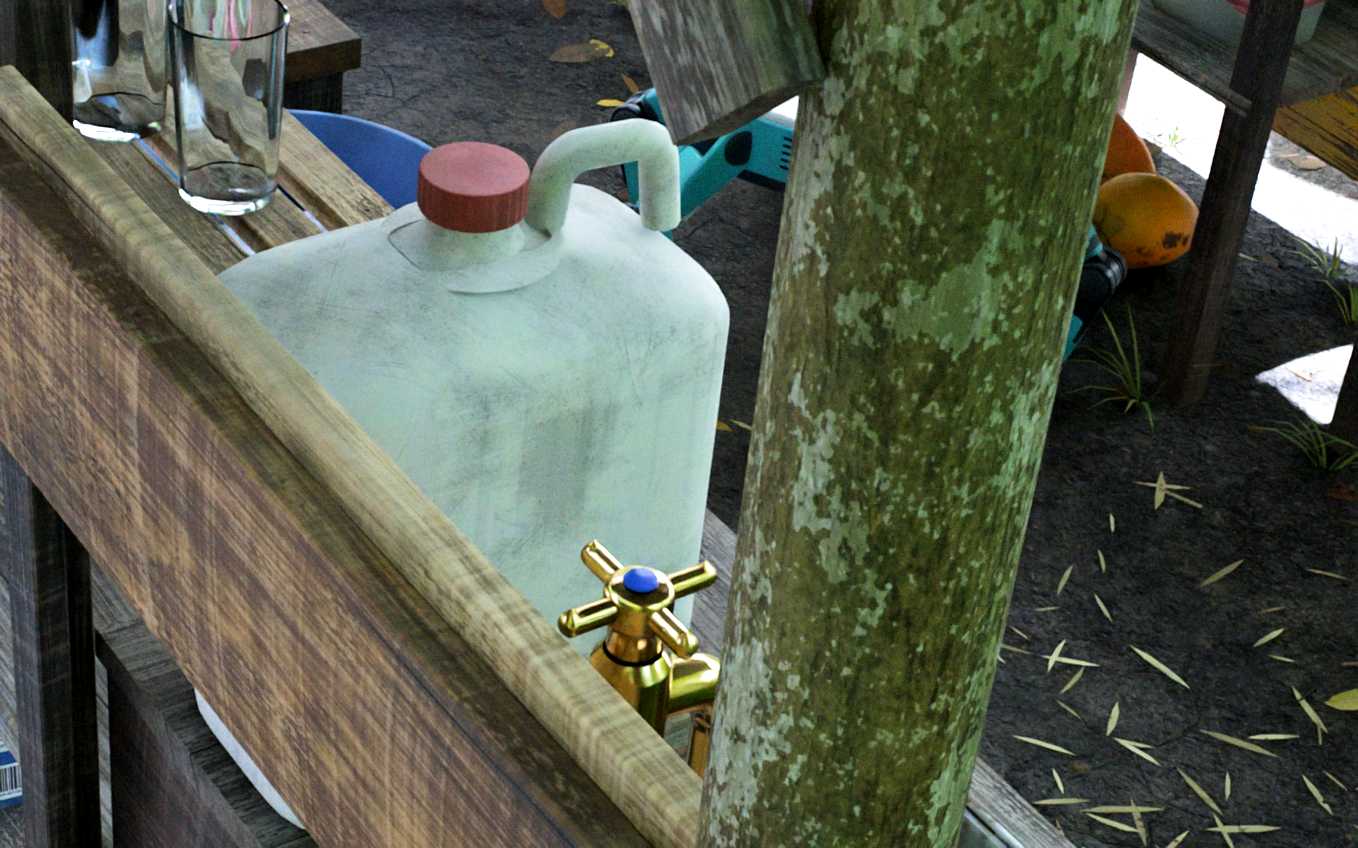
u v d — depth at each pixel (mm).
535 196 1335
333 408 1062
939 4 589
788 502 683
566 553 1367
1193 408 3479
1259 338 3643
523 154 3880
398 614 988
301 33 2265
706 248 3703
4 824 2242
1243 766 2879
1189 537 3231
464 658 970
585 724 918
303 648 1058
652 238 1387
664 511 1399
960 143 607
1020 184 615
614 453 1348
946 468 659
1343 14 3466
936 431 652
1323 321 3703
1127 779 2842
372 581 1003
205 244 1453
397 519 1006
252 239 1478
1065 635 3043
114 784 1584
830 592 687
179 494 1130
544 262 1316
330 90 2294
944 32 592
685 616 1471
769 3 610
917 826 737
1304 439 3442
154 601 1193
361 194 1517
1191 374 3451
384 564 1012
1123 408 3458
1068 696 2951
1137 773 2852
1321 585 3175
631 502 1377
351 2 4250
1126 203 3682
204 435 1087
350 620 1011
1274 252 3856
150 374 1121
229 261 1441
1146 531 3233
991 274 627
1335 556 3228
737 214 3793
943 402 647
